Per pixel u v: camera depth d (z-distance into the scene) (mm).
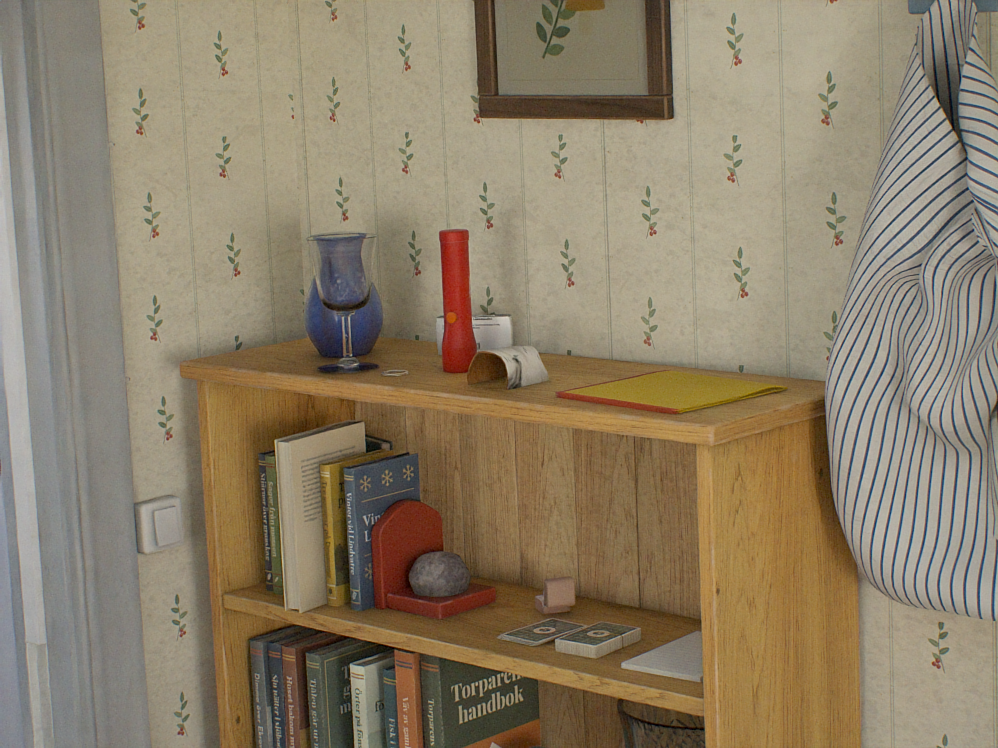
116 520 2992
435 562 2859
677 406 2469
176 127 3032
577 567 2906
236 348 3136
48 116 2865
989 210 2321
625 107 2756
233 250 3118
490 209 2953
